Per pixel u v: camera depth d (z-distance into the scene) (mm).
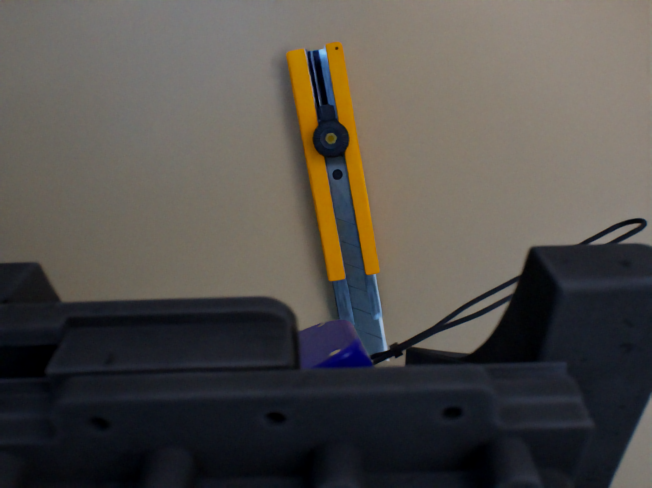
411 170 334
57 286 349
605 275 75
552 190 332
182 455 62
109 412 59
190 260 344
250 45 331
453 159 333
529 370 69
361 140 334
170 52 334
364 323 332
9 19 336
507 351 94
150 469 60
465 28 326
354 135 318
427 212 336
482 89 328
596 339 79
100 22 334
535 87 327
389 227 338
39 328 67
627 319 77
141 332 68
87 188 343
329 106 314
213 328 69
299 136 335
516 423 62
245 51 332
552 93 327
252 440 62
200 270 345
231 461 64
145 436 62
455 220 336
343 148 310
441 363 136
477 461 65
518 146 330
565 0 322
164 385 59
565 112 328
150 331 68
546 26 324
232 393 58
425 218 336
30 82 339
